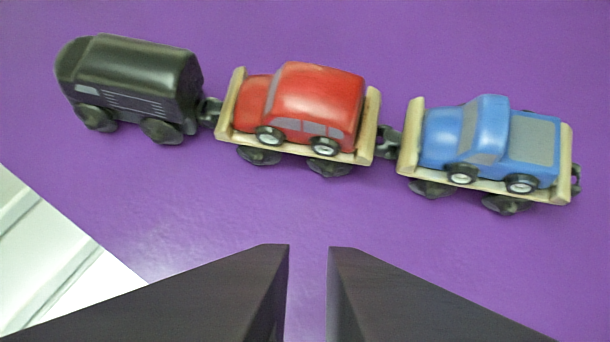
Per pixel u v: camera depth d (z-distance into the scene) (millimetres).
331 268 106
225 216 218
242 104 199
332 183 224
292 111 185
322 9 271
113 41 204
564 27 264
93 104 217
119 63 198
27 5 274
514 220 216
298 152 204
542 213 217
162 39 262
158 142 222
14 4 275
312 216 217
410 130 201
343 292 69
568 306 199
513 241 212
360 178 225
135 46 202
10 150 233
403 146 200
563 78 249
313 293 203
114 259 210
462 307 57
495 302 200
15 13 272
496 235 213
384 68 253
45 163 230
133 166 229
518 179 185
